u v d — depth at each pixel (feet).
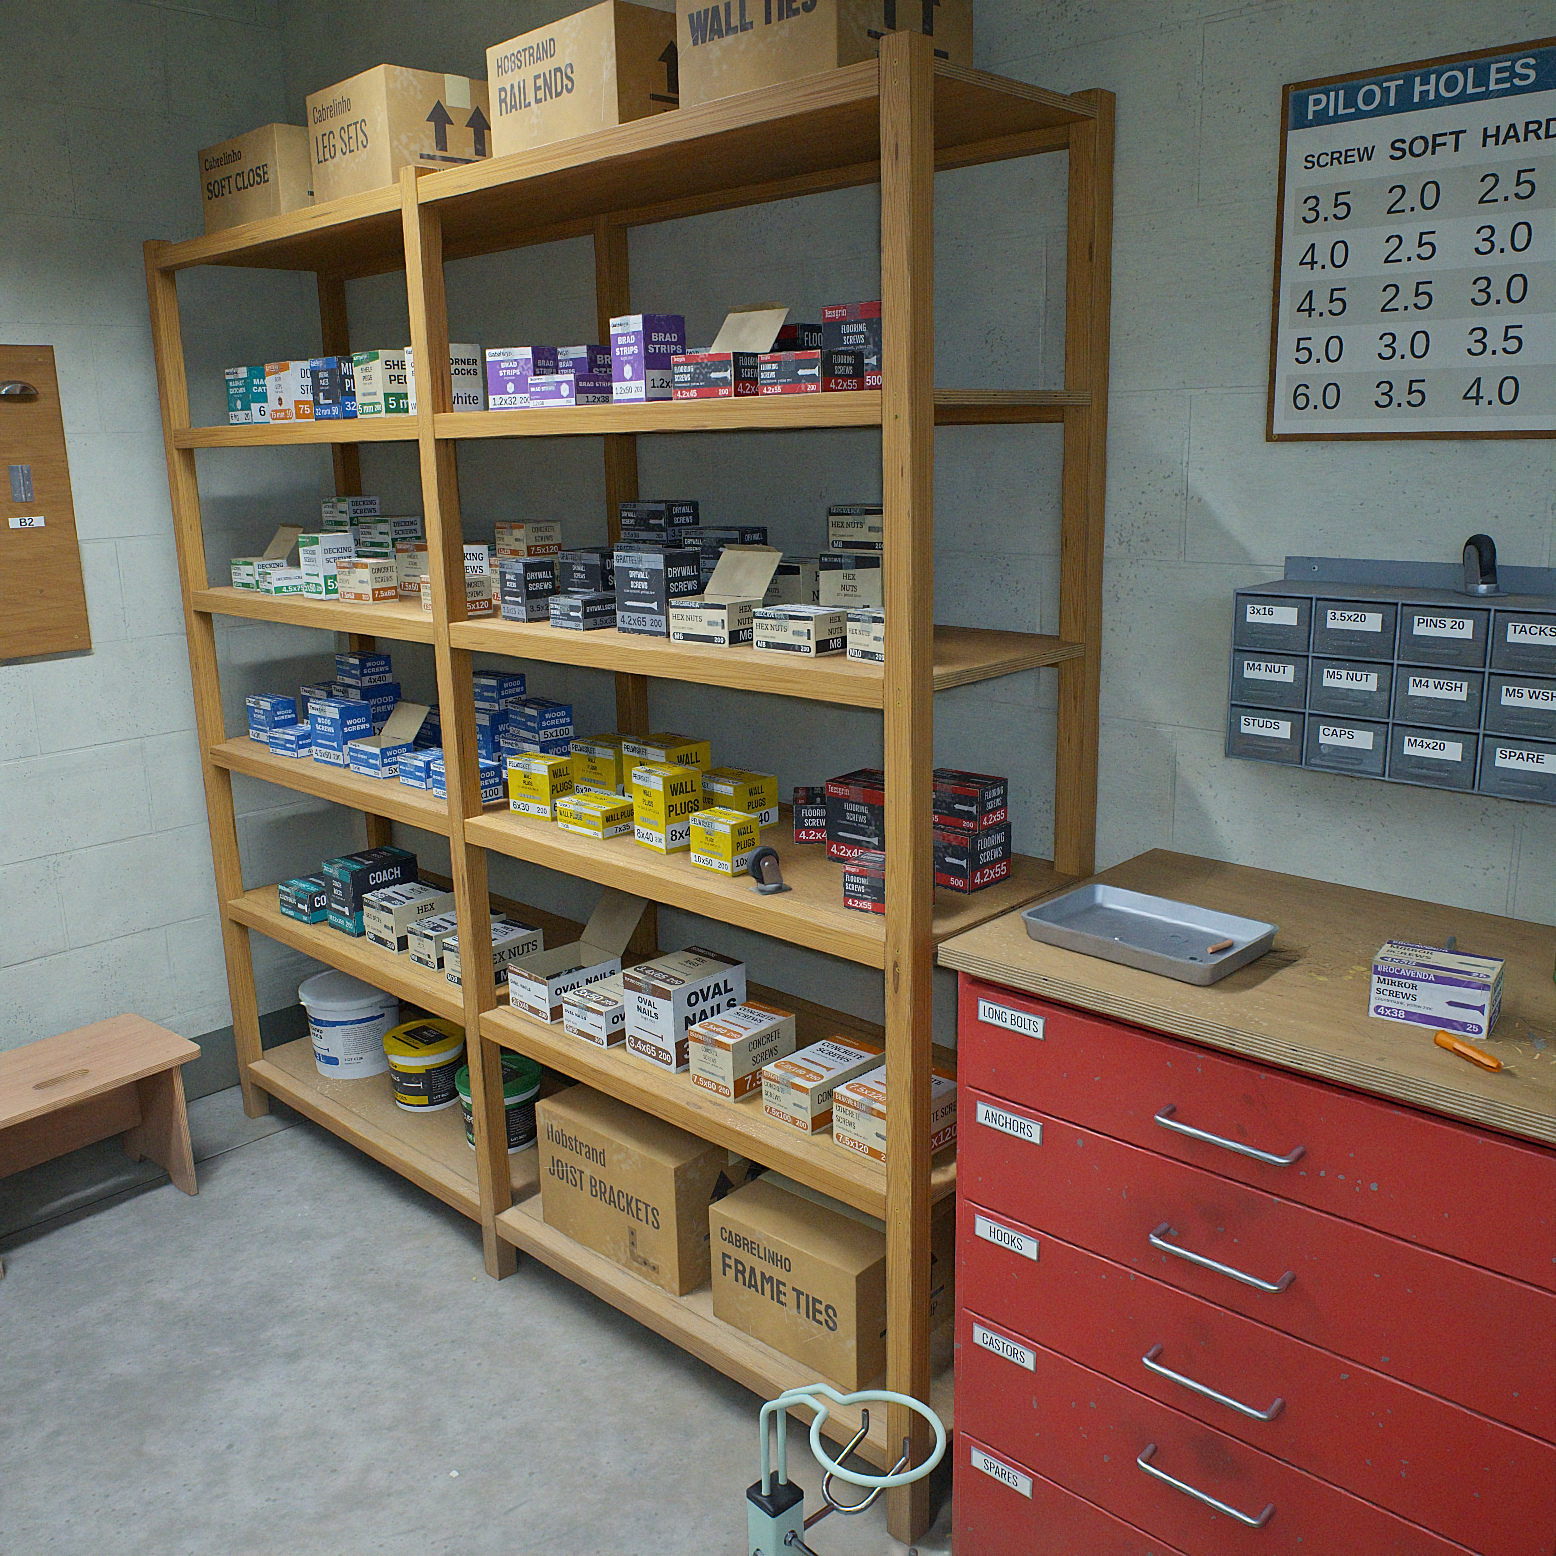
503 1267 8.636
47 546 9.696
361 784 8.844
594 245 8.197
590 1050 7.699
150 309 9.492
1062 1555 5.562
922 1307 6.229
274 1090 10.427
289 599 9.148
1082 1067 5.063
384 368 8.238
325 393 8.741
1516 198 4.975
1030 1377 5.508
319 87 10.148
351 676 9.981
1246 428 5.870
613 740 8.290
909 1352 6.222
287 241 8.299
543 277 8.806
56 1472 7.044
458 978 8.615
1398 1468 4.481
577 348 7.600
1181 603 6.223
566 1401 7.528
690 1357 7.873
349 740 9.290
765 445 7.769
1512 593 5.221
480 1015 8.211
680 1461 7.060
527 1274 8.703
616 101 6.326
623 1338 8.055
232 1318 8.308
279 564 9.828
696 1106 7.021
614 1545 6.519
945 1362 7.058
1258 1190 4.665
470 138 7.963
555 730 8.611
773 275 7.502
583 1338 8.063
